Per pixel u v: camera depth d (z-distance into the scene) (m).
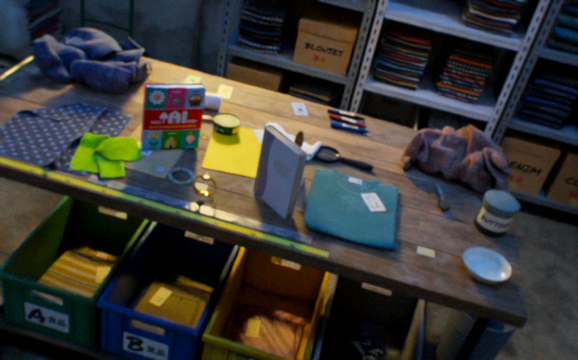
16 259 1.989
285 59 3.283
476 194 1.862
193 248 2.331
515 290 1.530
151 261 2.303
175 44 3.843
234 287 2.180
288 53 3.356
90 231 2.399
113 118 1.847
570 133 3.159
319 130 2.012
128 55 2.050
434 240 1.639
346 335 2.248
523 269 3.028
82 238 2.416
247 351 1.835
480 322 1.567
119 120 1.845
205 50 3.819
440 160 1.867
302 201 1.677
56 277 2.176
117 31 3.885
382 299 2.255
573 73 3.136
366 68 3.168
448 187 1.868
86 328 1.960
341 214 1.644
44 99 1.869
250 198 1.645
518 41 2.961
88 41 2.056
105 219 2.347
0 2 3.287
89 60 2.032
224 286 2.208
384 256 1.547
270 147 1.564
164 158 1.720
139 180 1.624
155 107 1.654
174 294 2.234
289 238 1.539
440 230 1.680
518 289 1.535
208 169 1.722
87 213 2.351
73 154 1.664
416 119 3.423
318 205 1.649
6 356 2.124
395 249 1.578
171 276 2.301
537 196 3.366
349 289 2.267
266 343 2.134
